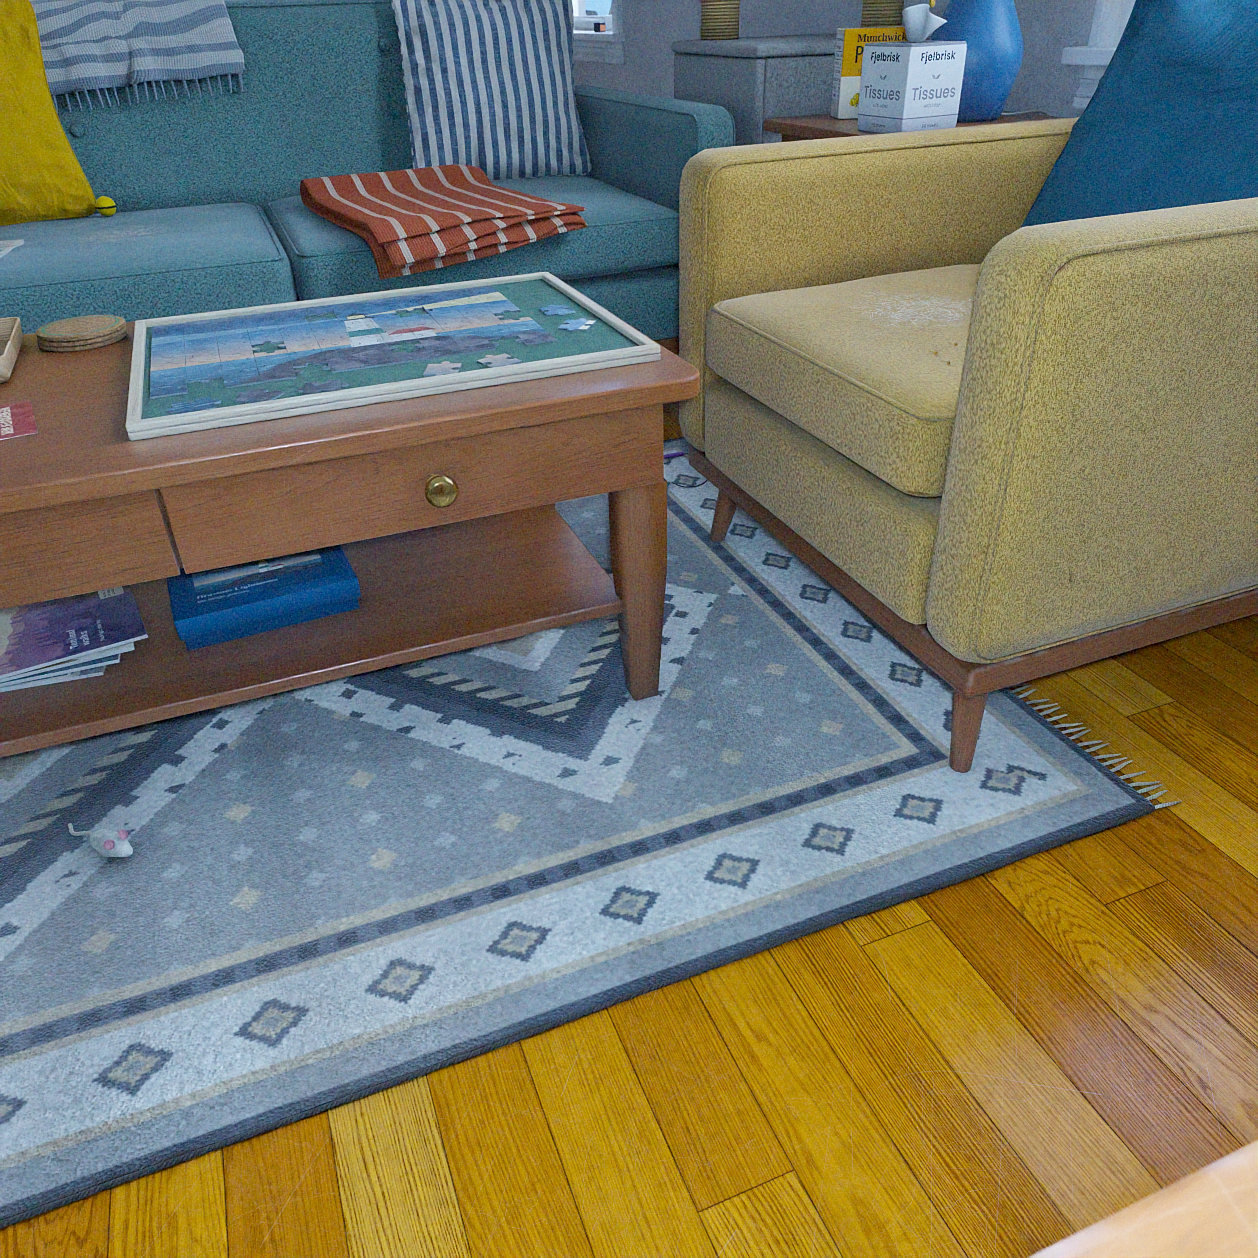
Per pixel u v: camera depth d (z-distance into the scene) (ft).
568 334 3.726
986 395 2.864
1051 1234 2.352
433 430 3.095
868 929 3.136
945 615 3.283
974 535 3.065
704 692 4.199
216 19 6.735
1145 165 3.903
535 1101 2.676
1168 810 3.548
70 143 6.723
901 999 2.914
